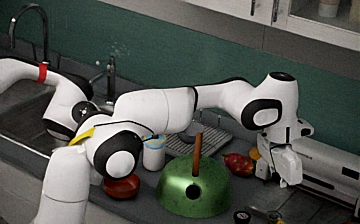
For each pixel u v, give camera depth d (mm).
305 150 2308
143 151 2488
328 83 2323
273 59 2411
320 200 2228
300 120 1856
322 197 2244
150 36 2690
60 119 1833
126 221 2217
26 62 1865
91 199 2245
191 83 2660
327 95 2342
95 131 1593
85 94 1896
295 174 1783
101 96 2839
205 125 2622
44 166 2363
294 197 2234
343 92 2304
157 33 2664
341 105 2326
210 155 2466
